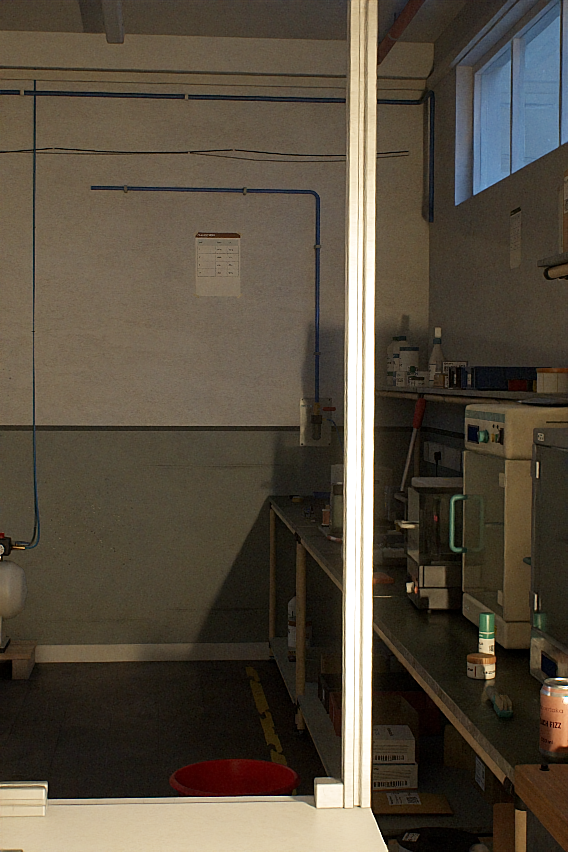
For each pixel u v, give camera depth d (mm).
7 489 6477
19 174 6434
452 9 5928
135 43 6394
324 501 6264
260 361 6568
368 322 1498
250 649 6598
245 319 6554
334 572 4064
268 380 6574
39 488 6491
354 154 1490
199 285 6528
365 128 1497
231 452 6569
